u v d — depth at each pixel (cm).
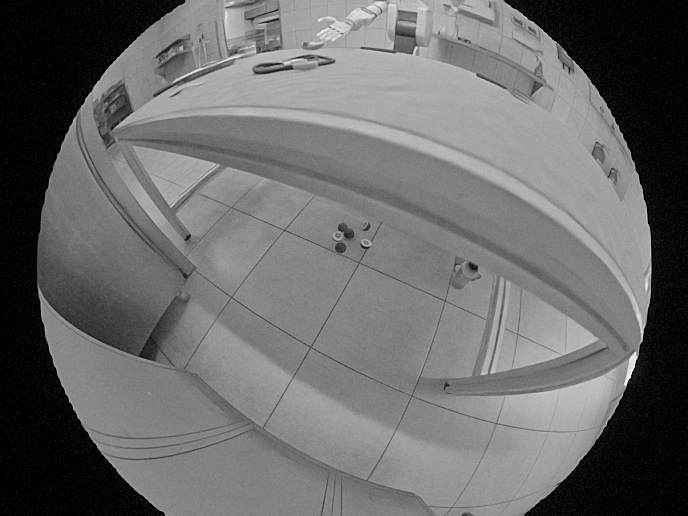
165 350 67.5
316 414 60.6
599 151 67.3
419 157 9.6
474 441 52.2
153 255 53.1
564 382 18.8
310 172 16.7
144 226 46.7
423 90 16.5
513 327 74.8
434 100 14.6
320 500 27.2
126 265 43.7
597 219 8.0
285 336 74.5
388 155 10.4
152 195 67.7
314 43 47.8
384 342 73.9
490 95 22.3
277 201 110.8
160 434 19.9
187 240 97.4
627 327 5.1
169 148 23.9
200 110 15.0
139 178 57.9
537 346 69.0
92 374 14.6
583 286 9.0
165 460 14.6
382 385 66.0
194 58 170.8
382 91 14.9
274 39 425.9
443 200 11.9
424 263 91.3
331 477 41.1
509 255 12.7
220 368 66.7
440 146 9.7
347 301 82.0
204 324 75.1
